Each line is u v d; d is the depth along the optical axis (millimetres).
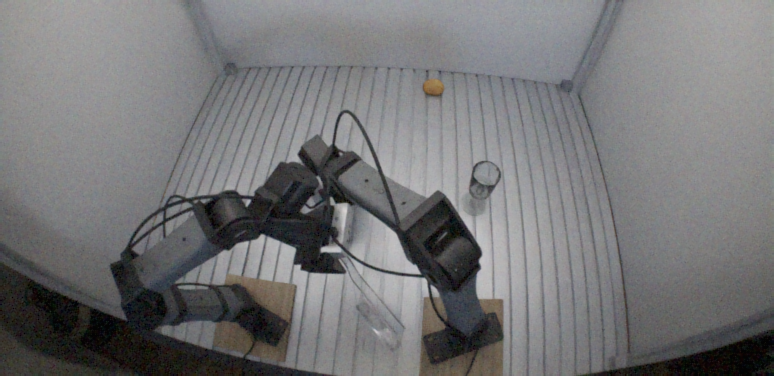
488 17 1025
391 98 1178
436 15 1045
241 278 846
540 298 823
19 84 377
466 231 484
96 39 595
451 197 981
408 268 877
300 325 800
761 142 352
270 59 1251
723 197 466
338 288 850
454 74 1243
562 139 1090
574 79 1173
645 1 697
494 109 1165
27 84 401
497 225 934
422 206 469
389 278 864
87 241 637
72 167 582
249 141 1093
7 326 672
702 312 478
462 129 1107
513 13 995
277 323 779
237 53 1223
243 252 897
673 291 597
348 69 1261
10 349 578
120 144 763
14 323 789
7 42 312
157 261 426
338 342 790
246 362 745
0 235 348
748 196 390
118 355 1378
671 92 646
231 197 443
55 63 475
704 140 531
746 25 343
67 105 542
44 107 467
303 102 1186
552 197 976
